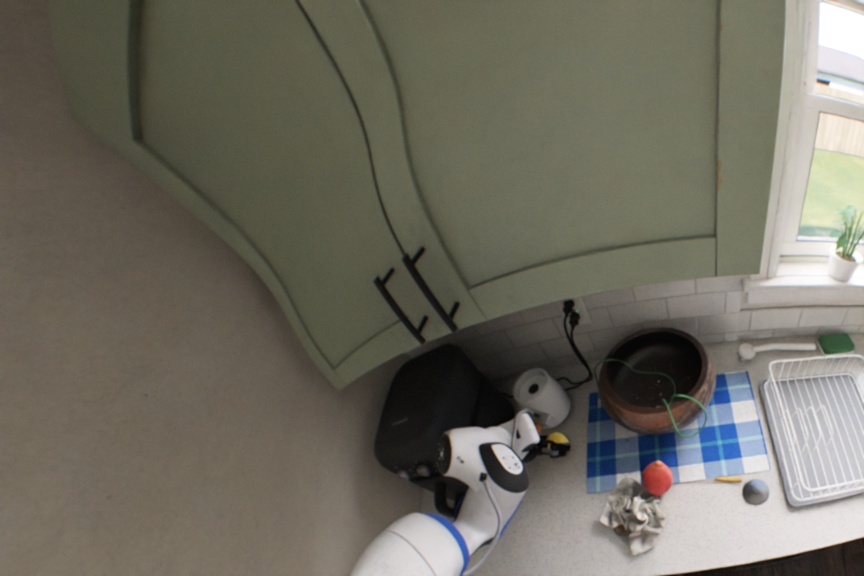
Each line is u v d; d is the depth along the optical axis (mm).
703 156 223
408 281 227
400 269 206
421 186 139
